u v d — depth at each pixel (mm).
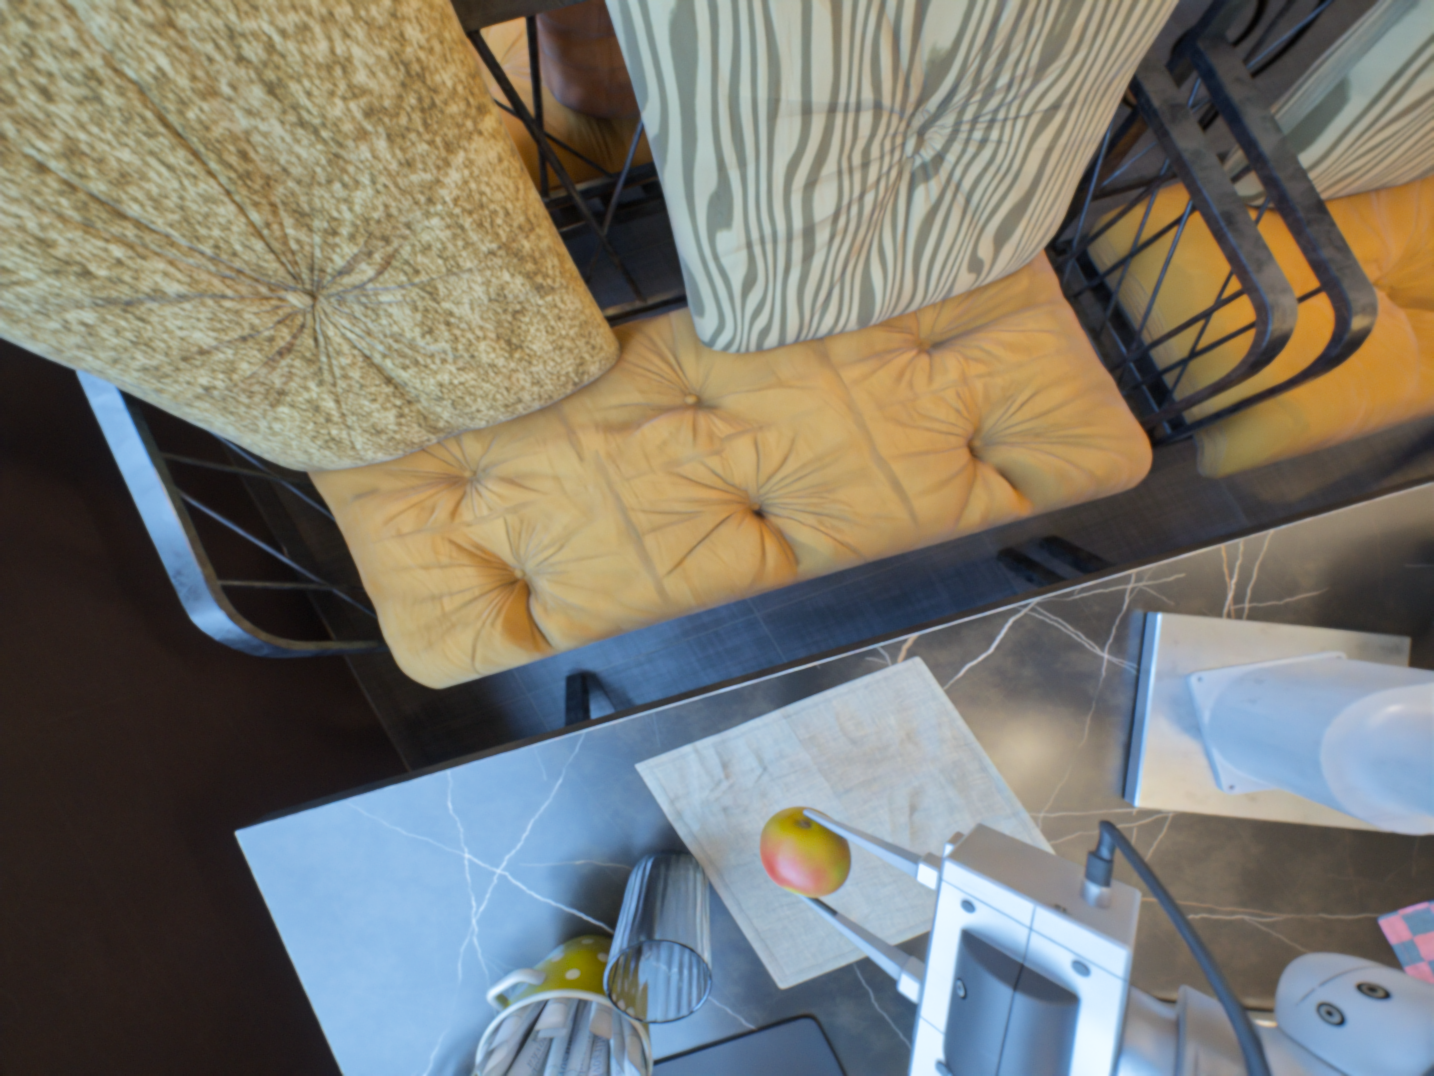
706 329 625
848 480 665
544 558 674
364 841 387
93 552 733
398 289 436
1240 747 352
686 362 669
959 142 453
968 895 220
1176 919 174
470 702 1121
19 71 266
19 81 269
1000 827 387
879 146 441
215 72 284
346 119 321
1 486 675
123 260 348
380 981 382
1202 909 386
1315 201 528
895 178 469
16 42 258
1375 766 296
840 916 288
